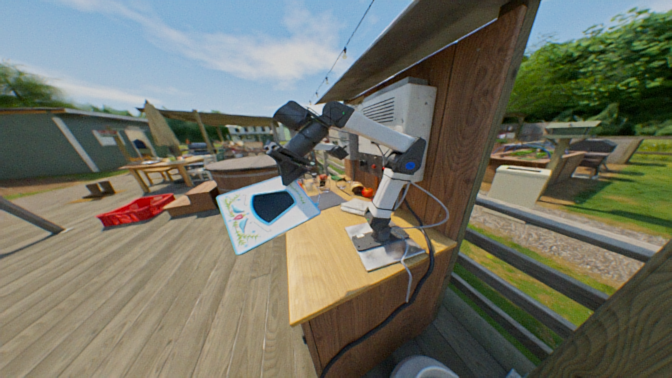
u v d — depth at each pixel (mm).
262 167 1850
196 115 4284
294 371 637
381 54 449
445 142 460
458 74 393
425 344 706
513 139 6165
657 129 14426
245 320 819
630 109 17201
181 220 1863
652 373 294
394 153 437
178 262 1223
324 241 510
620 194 2227
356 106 916
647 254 342
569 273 1029
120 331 788
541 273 521
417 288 412
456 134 426
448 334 738
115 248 1405
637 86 14693
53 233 1656
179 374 637
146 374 640
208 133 46666
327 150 388
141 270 1157
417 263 419
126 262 1238
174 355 694
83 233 1654
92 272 1152
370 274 384
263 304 896
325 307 314
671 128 13639
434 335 736
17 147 4334
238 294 957
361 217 652
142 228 1716
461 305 860
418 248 458
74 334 781
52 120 4421
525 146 6030
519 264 571
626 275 1006
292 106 307
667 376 281
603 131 16975
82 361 684
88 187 2616
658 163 4011
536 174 1431
